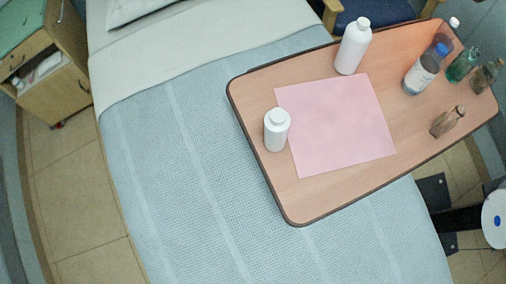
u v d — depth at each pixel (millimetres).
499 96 1168
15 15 878
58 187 1530
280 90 758
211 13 1047
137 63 985
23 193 1425
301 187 695
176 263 818
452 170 1559
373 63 785
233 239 833
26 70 1187
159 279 808
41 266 1307
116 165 905
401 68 783
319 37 1025
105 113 946
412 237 830
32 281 1151
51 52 1188
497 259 1391
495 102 763
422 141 725
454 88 771
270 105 748
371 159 711
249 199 865
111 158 914
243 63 983
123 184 888
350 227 845
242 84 764
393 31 820
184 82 964
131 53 998
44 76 1168
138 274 1412
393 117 742
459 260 1410
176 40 1011
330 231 841
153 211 862
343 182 698
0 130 1332
